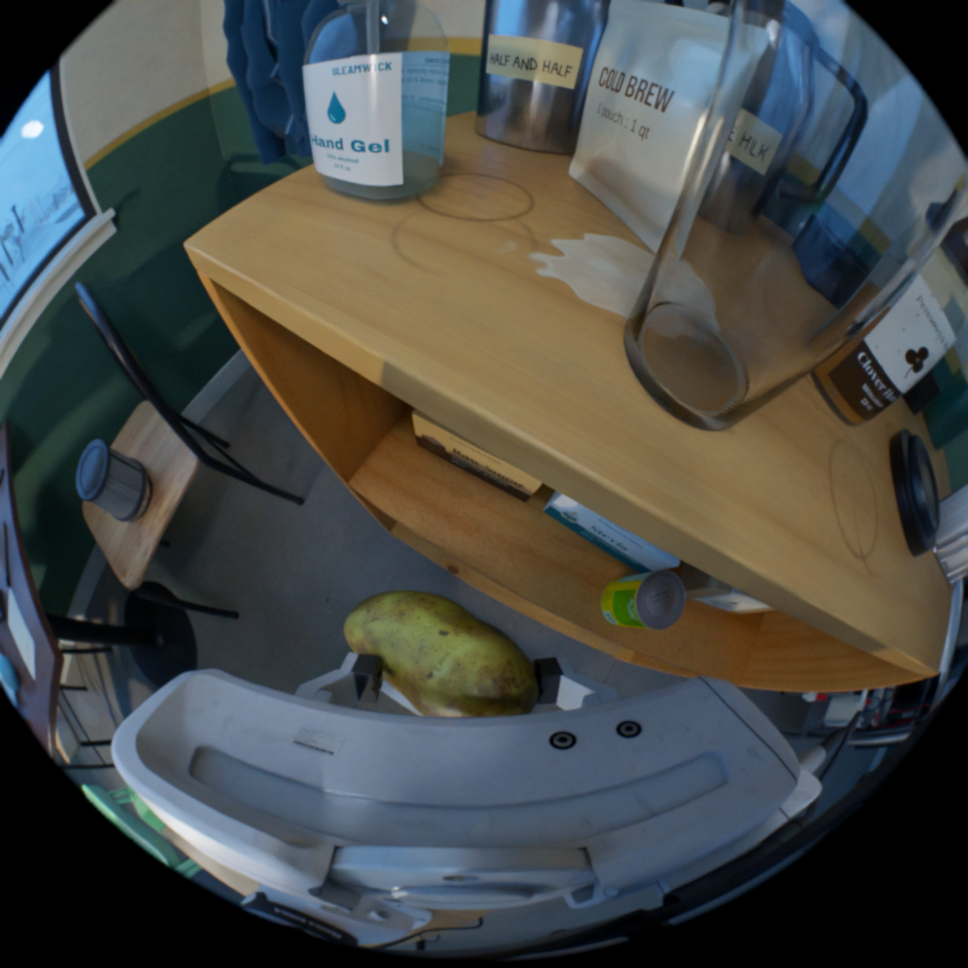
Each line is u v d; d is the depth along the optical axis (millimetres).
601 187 167
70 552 505
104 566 674
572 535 469
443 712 99
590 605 418
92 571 607
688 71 70
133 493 429
